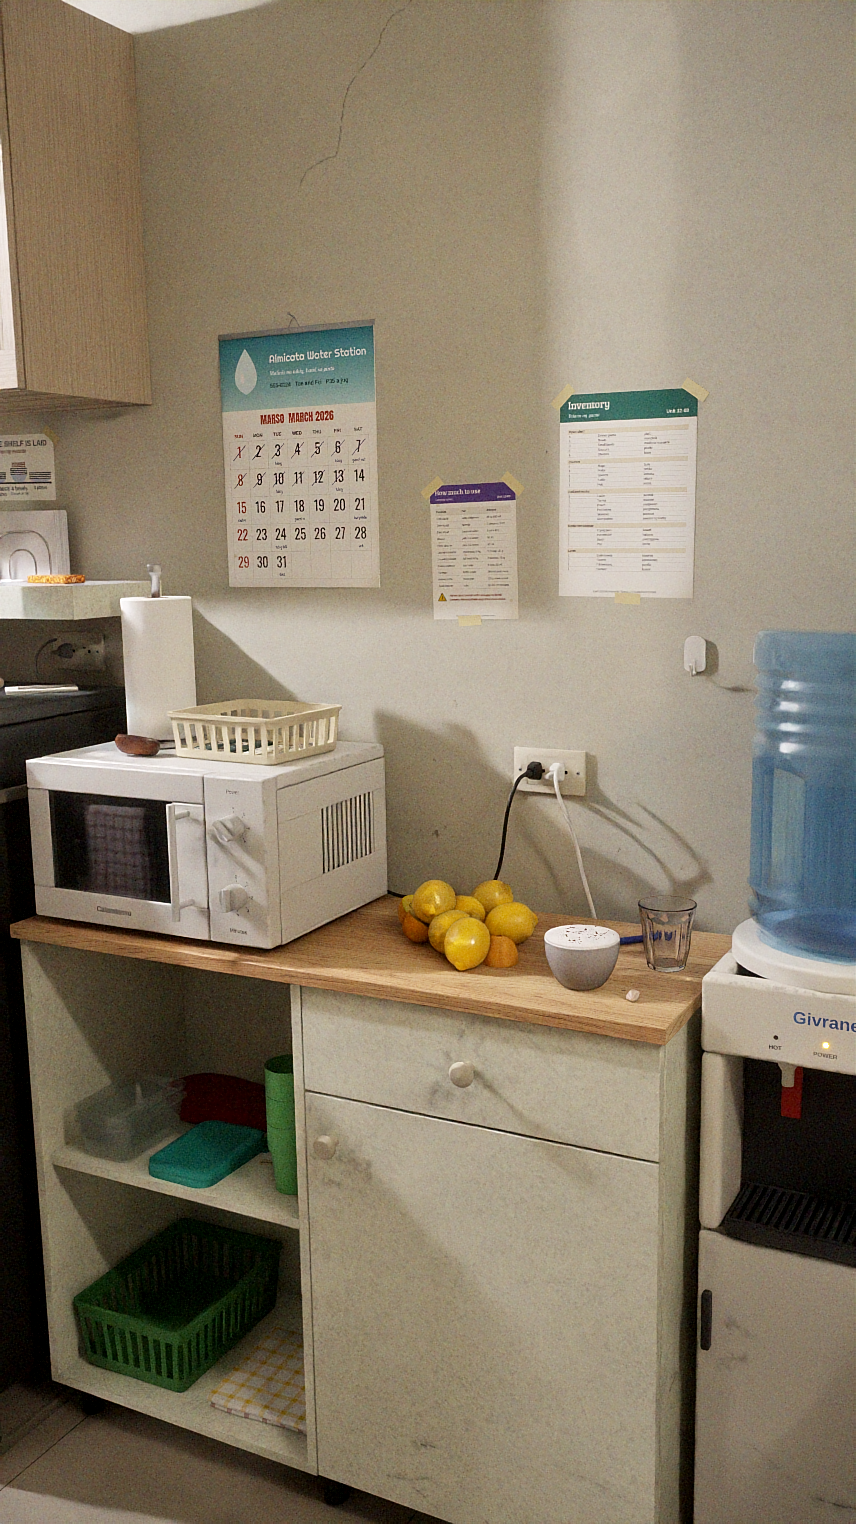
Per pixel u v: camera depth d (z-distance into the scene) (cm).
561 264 196.2
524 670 209.4
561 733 208.2
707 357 188.6
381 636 220.3
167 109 223.1
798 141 178.6
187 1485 207.8
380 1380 190.7
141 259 229.1
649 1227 166.9
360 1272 189.3
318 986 183.1
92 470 242.6
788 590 188.6
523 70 194.2
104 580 245.4
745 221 183.3
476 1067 174.9
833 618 186.4
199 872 192.4
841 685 187.3
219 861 190.4
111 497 241.5
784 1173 177.9
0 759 211.8
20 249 204.6
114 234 222.8
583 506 200.5
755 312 184.6
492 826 216.4
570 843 210.5
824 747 189.8
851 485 182.4
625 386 194.7
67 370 215.2
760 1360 171.6
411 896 203.4
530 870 214.5
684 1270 177.8
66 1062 219.0
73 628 250.6
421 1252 183.8
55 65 208.6
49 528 240.4
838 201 177.5
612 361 195.0
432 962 186.8
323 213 212.8
